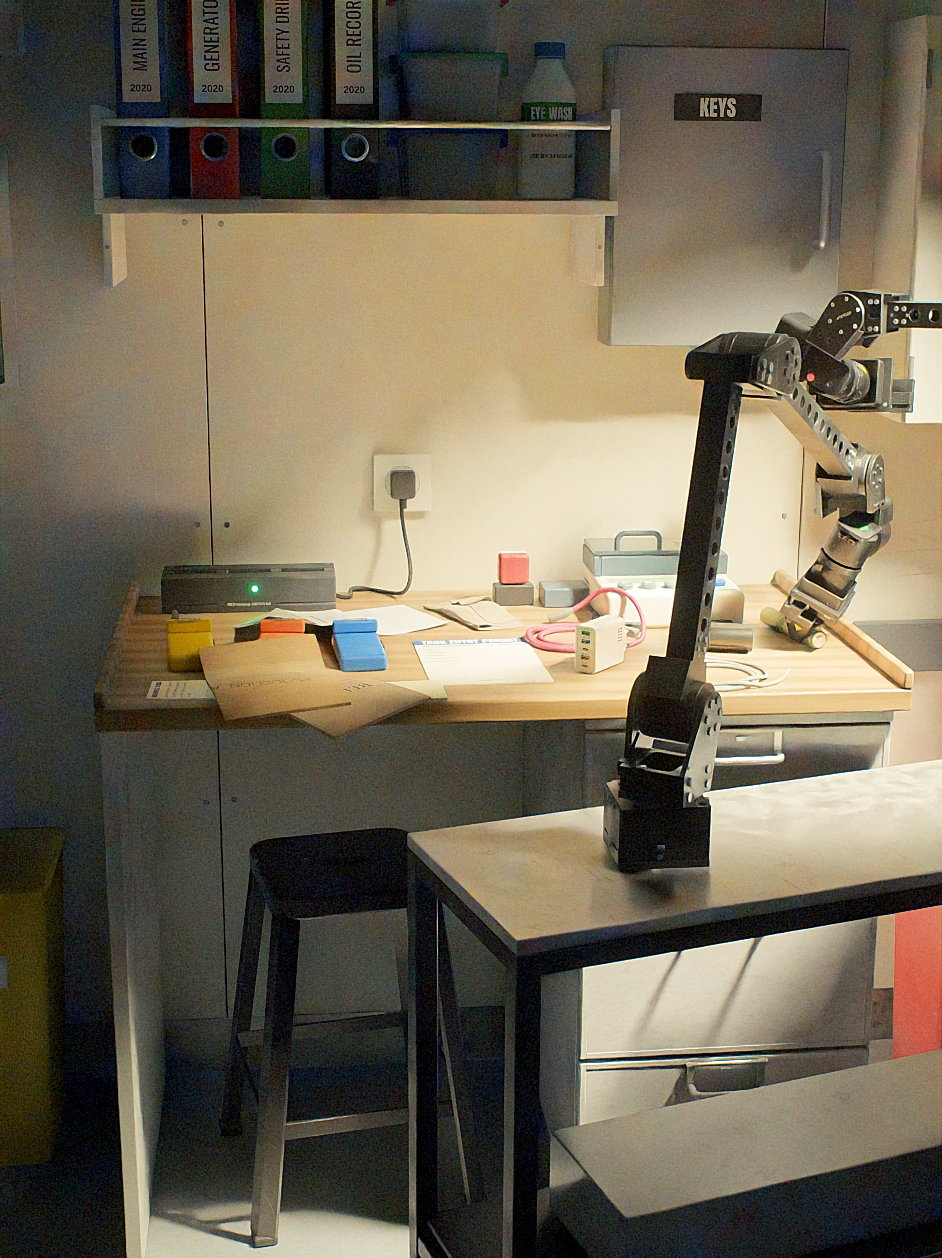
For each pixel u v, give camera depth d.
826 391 2.326
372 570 2.669
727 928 1.775
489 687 2.177
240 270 2.540
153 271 2.526
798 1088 2.152
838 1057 2.333
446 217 2.553
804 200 2.498
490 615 2.502
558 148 2.271
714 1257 1.939
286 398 2.592
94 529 2.607
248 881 2.513
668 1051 2.302
